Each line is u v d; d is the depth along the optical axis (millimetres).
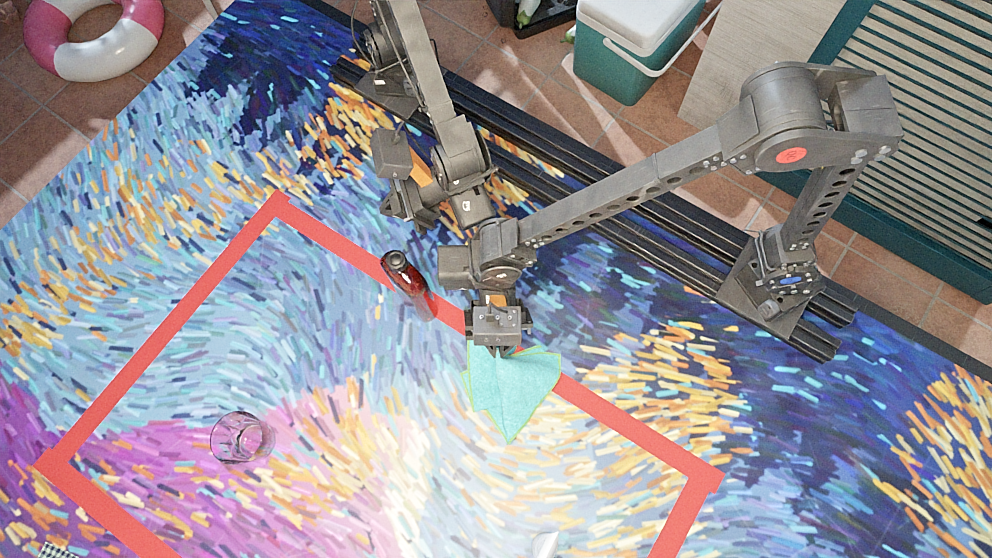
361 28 1338
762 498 983
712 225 1104
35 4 2259
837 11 1488
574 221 735
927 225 1796
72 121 2243
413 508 995
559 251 1140
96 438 1050
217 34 1341
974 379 1036
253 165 1225
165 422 1056
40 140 2219
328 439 1037
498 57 2279
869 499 978
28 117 2255
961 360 1051
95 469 1033
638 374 1058
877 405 1027
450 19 2347
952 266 1832
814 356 1043
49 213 1203
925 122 1582
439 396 1056
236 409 1059
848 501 978
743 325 1081
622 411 1037
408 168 848
